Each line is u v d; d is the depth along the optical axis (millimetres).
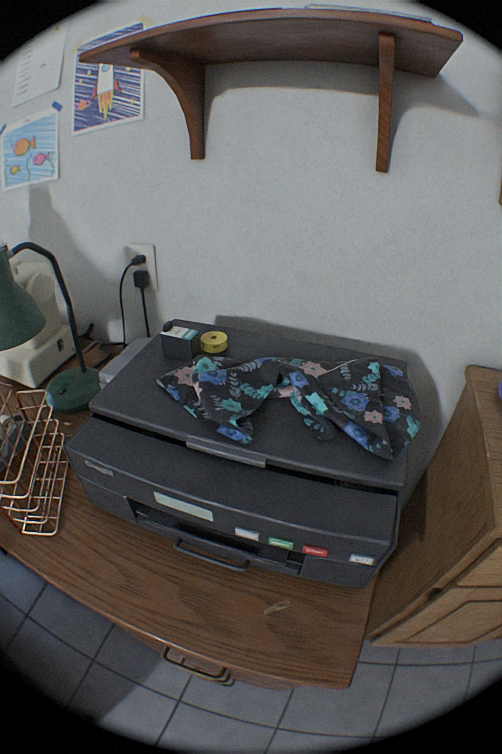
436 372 722
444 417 775
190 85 484
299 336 782
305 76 474
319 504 380
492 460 454
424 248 594
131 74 532
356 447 427
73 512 503
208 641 353
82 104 591
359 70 439
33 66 529
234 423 418
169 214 710
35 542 441
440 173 505
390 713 607
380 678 738
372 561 353
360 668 783
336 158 554
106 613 370
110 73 535
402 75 419
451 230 556
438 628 624
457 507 556
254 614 391
